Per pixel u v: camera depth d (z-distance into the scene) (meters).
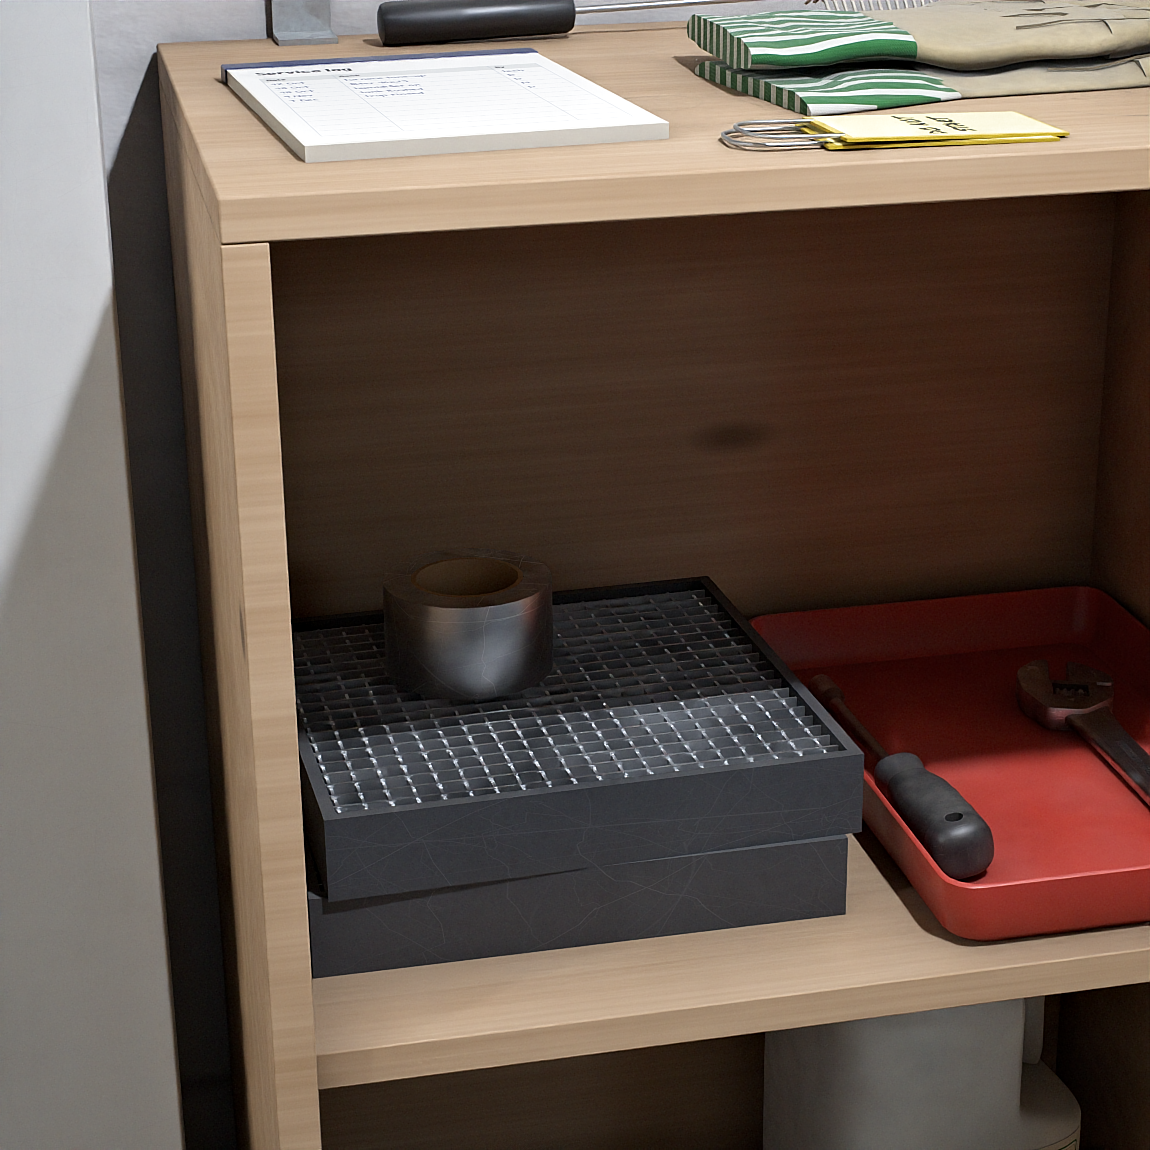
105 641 1.138
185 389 1.246
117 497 1.114
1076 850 1.173
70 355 1.087
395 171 0.909
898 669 1.386
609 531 1.368
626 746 1.128
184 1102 1.454
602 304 1.320
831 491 1.390
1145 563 1.369
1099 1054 1.497
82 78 1.045
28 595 1.124
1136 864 1.159
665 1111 1.515
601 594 1.299
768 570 1.399
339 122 0.970
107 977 1.200
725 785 1.088
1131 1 1.169
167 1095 1.230
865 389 1.372
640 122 0.963
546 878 1.082
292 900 0.974
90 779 1.162
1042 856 1.168
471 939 1.085
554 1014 1.044
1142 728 1.306
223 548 1.028
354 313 1.291
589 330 1.324
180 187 1.116
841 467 1.386
